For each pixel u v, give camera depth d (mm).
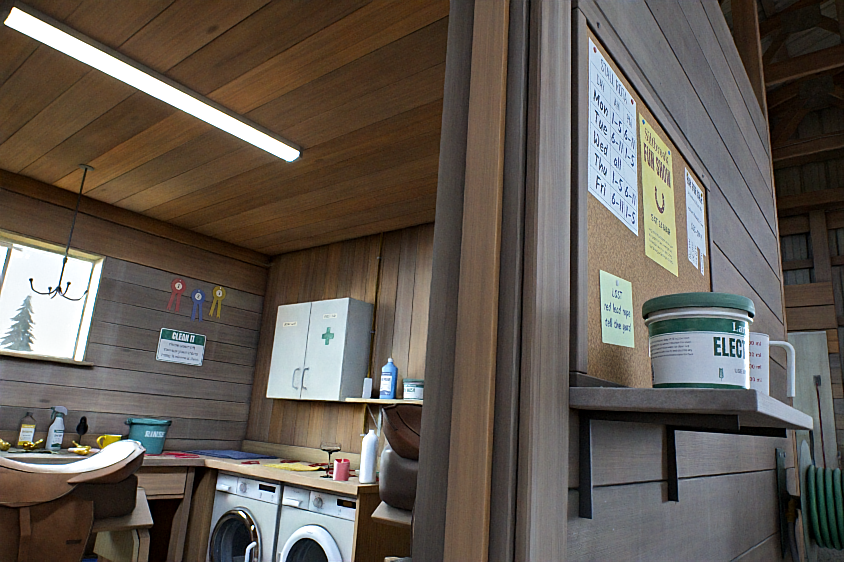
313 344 3716
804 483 1769
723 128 1703
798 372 5444
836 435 5152
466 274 653
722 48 1847
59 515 1695
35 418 3260
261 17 1861
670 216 1096
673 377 677
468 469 592
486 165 673
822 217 5659
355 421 3640
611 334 795
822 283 5498
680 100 1311
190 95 2304
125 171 3170
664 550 920
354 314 3628
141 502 1971
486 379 604
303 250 4402
